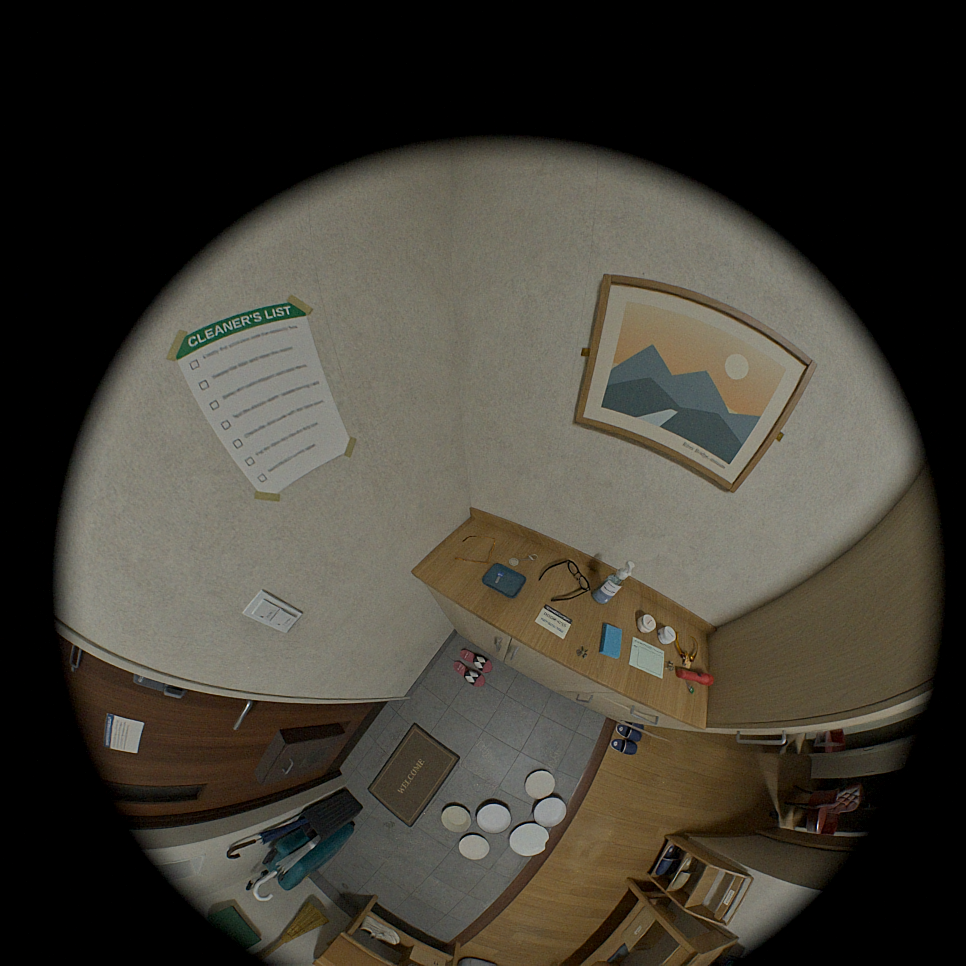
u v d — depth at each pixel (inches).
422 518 21.94
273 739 11.03
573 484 18.13
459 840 20.36
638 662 17.19
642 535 17.34
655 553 17.69
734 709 9.10
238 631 6.35
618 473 14.33
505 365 11.05
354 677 21.10
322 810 13.82
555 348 8.28
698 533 12.69
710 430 6.49
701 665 15.97
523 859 17.18
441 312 6.78
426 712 40.08
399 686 34.95
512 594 22.28
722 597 14.32
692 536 13.35
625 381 7.85
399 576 22.96
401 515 18.69
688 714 12.80
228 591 5.38
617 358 6.77
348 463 10.63
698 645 17.66
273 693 9.56
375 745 32.98
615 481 15.11
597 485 16.60
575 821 22.94
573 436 14.06
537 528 26.33
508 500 25.18
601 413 10.86
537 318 6.57
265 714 10.49
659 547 16.85
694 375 4.59
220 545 4.34
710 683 13.29
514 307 6.18
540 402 12.87
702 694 13.77
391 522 17.90
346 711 25.99
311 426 6.64
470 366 12.12
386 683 29.72
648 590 21.31
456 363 12.07
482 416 16.67
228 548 4.90
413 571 24.37
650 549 17.80
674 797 20.99
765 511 6.52
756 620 10.75
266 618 8.31
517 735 37.66
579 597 22.44
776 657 6.73
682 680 15.30
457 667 46.88
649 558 18.67
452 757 33.58
